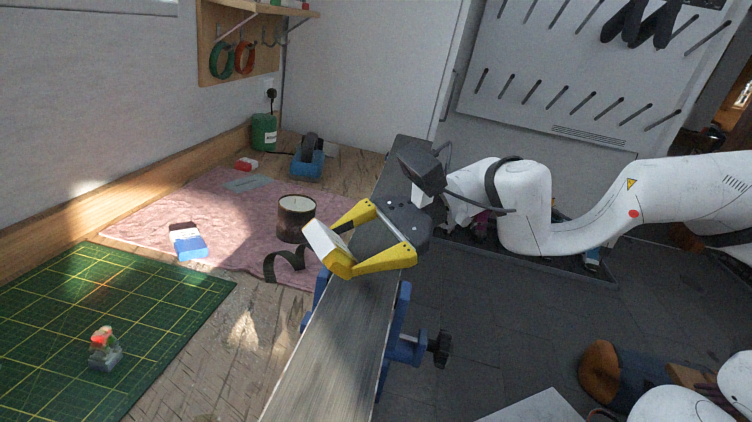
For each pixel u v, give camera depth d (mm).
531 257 2799
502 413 690
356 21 1350
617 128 2607
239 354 553
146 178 846
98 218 744
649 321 2392
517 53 2527
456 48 1330
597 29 2395
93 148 723
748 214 455
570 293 2501
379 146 1524
